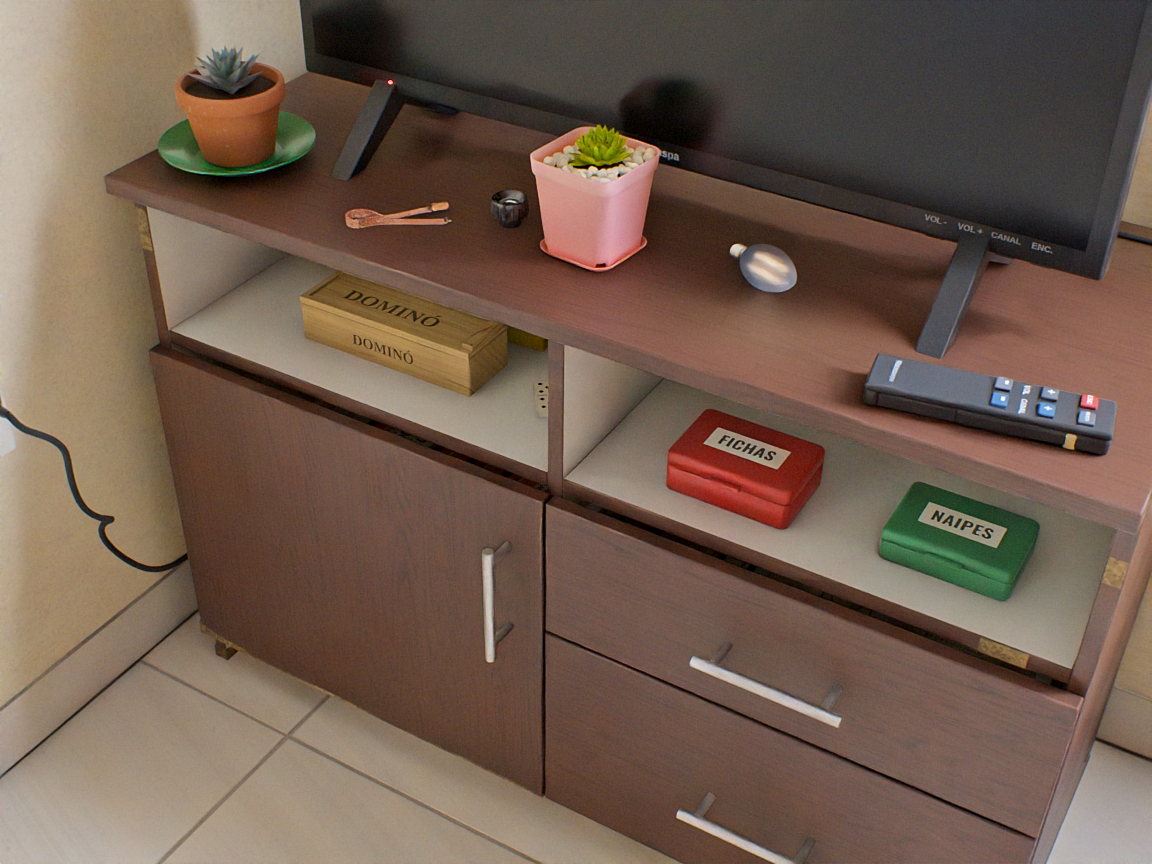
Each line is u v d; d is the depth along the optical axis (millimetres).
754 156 1130
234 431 1386
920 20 1004
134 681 1624
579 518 1196
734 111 1118
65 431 1438
